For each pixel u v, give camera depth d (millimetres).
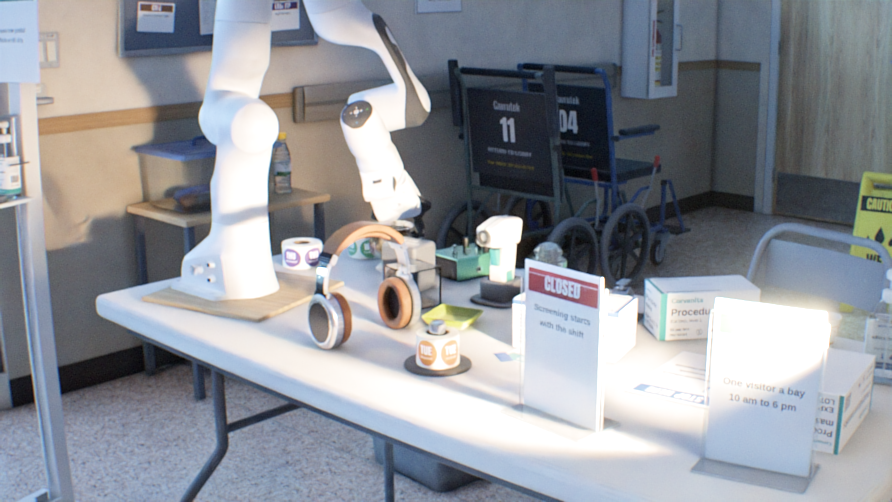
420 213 2335
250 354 1712
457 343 1668
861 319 4405
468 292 2108
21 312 3236
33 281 2402
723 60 6632
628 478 1289
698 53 6476
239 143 1895
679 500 1229
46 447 2489
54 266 3319
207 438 3110
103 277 3478
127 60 3446
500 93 4502
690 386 1600
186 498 2061
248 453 3020
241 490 2780
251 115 1889
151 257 3628
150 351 3596
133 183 3531
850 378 1395
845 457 1339
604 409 1514
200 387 3405
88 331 3452
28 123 2344
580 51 5498
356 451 3069
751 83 6537
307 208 4184
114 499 2672
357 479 2884
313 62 4108
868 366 1445
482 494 2816
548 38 5270
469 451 1402
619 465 1327
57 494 2517
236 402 3408
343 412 1558
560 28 5337
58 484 2507
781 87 6430
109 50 3384
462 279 2186
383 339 1810
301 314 1939
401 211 2301
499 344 1796
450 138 4797
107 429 3127
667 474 1300
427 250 2106
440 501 2769
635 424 1460
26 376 3268
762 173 6582
